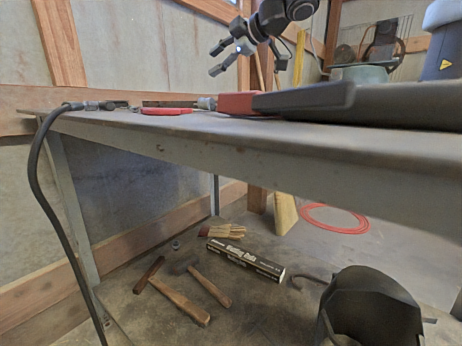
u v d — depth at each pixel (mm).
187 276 840
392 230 1497
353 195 133
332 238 1405
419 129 149
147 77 909
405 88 146
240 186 1608
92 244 864
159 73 949
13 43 588
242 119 249
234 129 155
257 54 1329
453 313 691
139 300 737
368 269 508
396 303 508
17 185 652
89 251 754
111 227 913
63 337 805
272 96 200
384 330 549
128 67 840
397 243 1358
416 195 114
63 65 652
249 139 129
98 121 259
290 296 755
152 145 261
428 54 379
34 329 729
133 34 831
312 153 108
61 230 338
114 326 846
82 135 404
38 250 725
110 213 898
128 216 966
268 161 165
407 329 482
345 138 118
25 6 592
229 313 693
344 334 630
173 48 979
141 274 848
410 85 146
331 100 140
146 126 196
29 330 718
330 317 612
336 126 179
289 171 156
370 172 124
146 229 1011
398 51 2227
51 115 319
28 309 704
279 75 1829
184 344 604
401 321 499
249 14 1299
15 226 667
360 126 179
